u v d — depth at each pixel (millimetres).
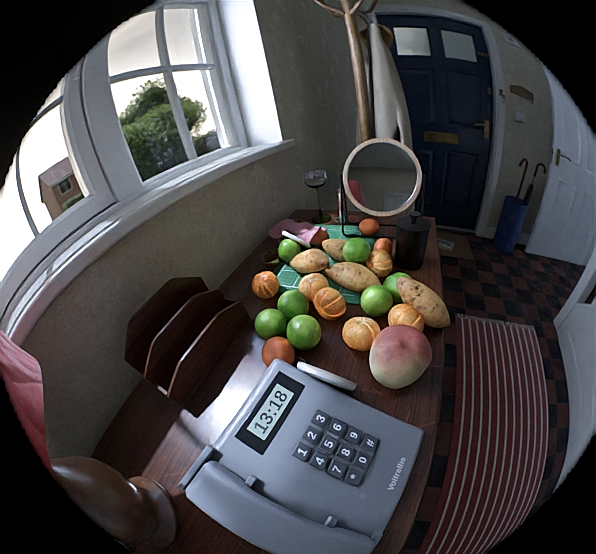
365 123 671
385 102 591
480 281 1362
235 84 569
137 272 338
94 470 101
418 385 262
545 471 361
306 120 795
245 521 111
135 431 248
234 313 365
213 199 477
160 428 255
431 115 1360
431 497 550
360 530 129
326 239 524
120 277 307
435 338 310
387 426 206
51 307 190
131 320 264
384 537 129
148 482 176
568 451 323
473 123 1234
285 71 586
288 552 93
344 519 139
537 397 675
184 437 246
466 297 1284
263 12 371
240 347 360
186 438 245
